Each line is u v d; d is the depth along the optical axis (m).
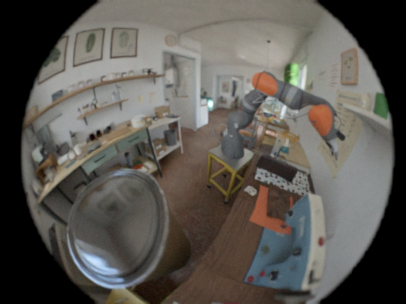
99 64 0.553
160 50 1.172
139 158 1.588
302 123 1.102
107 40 0.417
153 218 0.297
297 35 0.568
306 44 0.586
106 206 0.282
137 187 0.393
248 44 1.560
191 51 1.709
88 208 0.238
